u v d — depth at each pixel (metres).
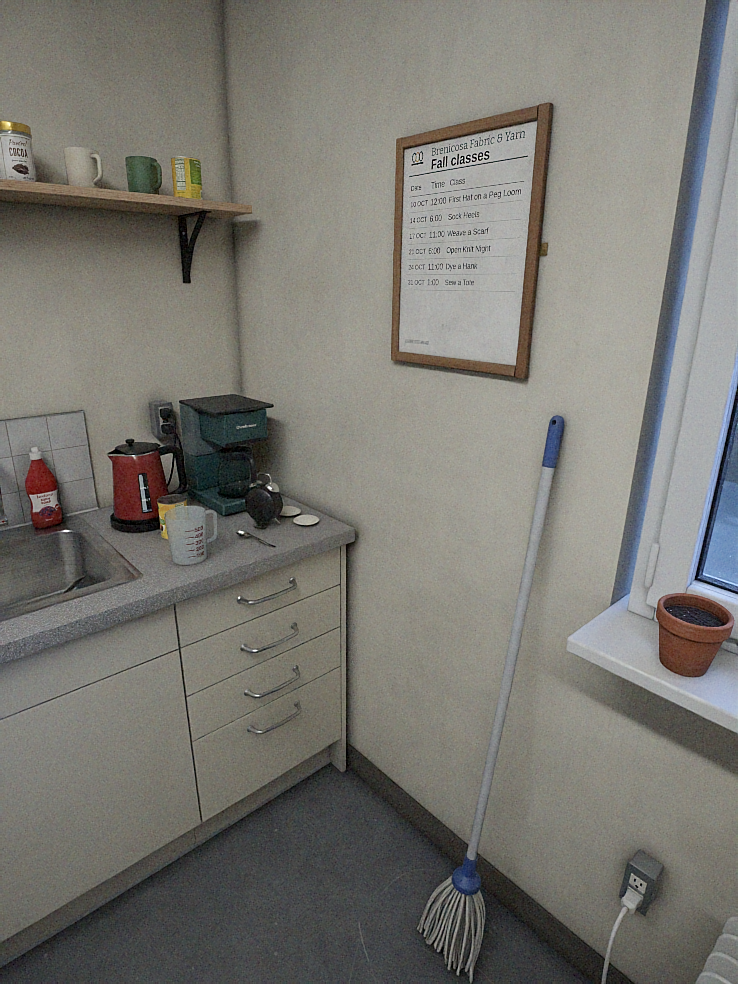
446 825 1.621
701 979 0.821
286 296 1.652
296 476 1.814
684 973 1.131
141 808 1.409
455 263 1.177
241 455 1.681
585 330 1.013
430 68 1.130
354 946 1.398
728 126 0.790
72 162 1.342
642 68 0.851
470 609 1.371
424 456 1.377
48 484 1.543
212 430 1.654
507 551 1.250
